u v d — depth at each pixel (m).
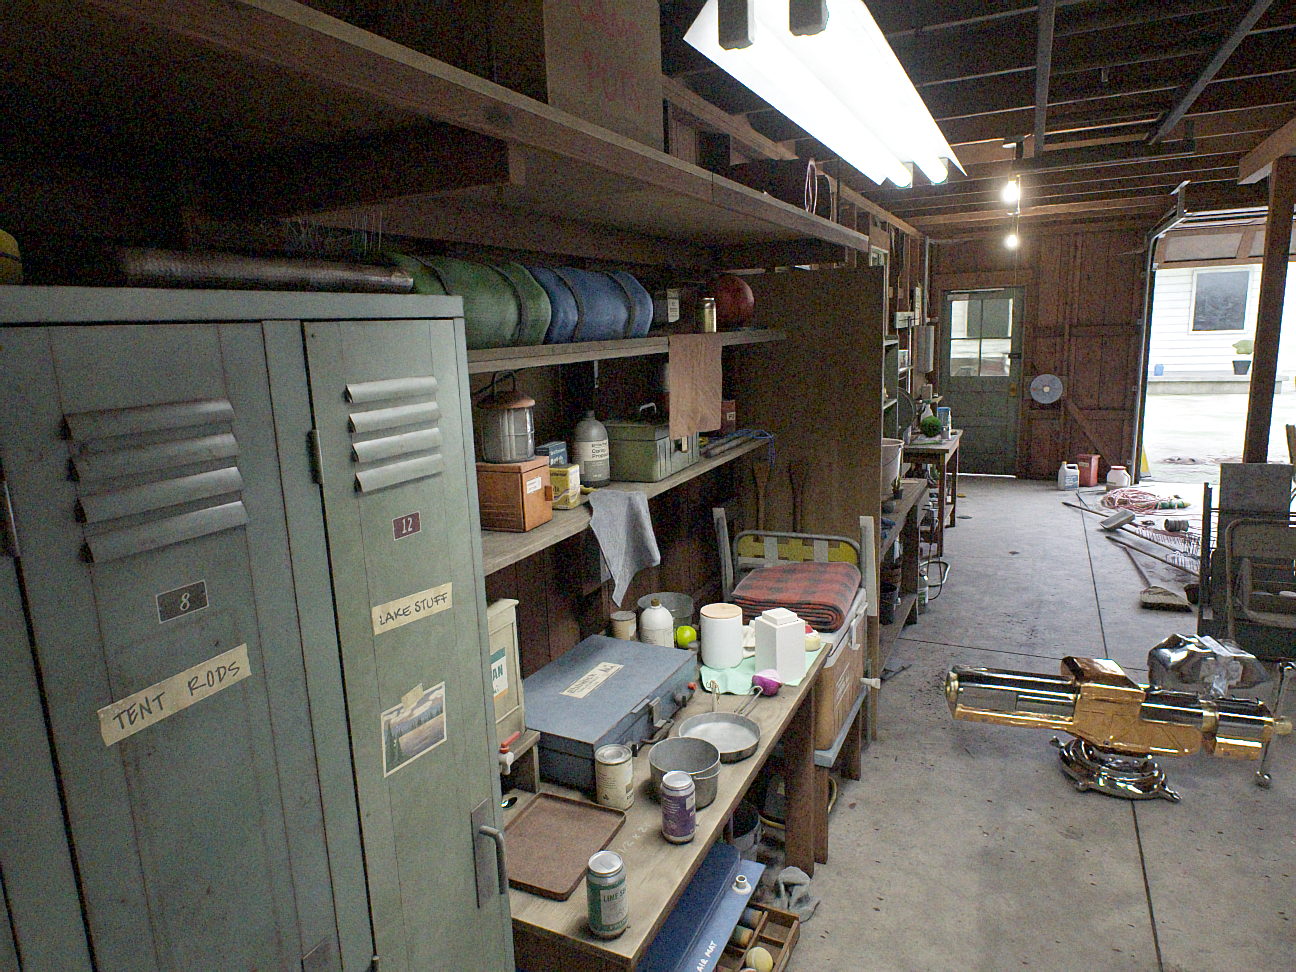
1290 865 2.586
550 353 1.555
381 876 1.023
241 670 0.825
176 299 0.747
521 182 1.088
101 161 1.204
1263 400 4.139
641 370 2.856
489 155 1.072
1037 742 3.381
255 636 0.839
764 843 2.798
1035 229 8.186
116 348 0.699
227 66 0.841
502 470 1.687
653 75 1.439
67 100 0.935
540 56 1.115
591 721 1.781
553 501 1.899
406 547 1.034
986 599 5.087
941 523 5.969
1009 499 7.762
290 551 0.876
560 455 2.078
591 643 2.221
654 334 2.137
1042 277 8.317
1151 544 6.117
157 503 0.731
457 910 1.166
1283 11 2.456
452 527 1.114
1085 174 5.317
